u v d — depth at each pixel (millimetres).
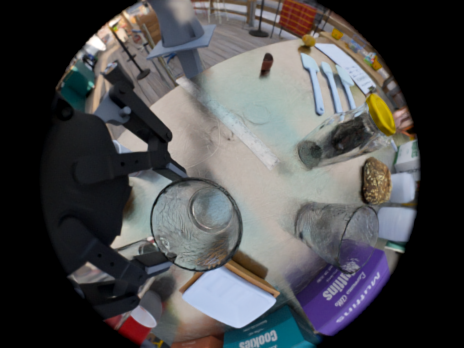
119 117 51
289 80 210
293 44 241
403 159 131
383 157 170
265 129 192
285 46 238
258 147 187
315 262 151
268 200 174
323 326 58
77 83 1048
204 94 210
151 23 432
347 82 192
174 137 198
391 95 605
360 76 213
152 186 186
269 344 74
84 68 1091
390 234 102
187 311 144
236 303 126
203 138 195
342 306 64
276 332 92
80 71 942
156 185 186
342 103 198
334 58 226
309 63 210
